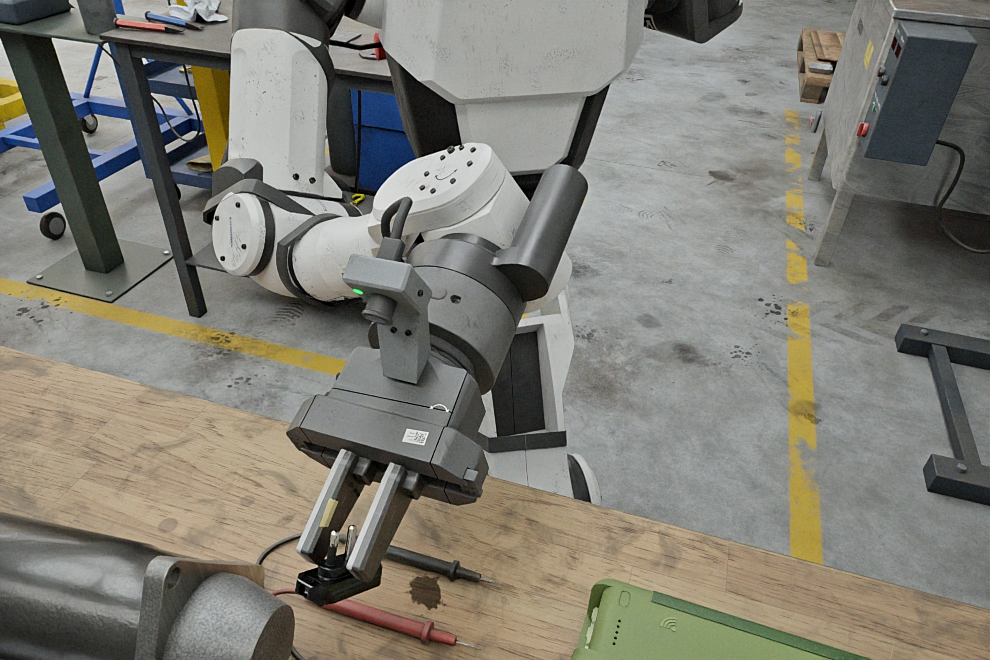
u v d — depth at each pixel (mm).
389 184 533
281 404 1954
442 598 497
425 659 462
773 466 1837
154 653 372
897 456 1882
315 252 606
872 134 2159
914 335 2219
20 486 562
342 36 1781
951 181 2342
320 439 415
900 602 508
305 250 616
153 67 2658
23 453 589
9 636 383
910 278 2608
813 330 2324
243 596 405
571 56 717
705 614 438
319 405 417
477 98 719
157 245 2599
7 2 1847
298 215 653
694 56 4816
